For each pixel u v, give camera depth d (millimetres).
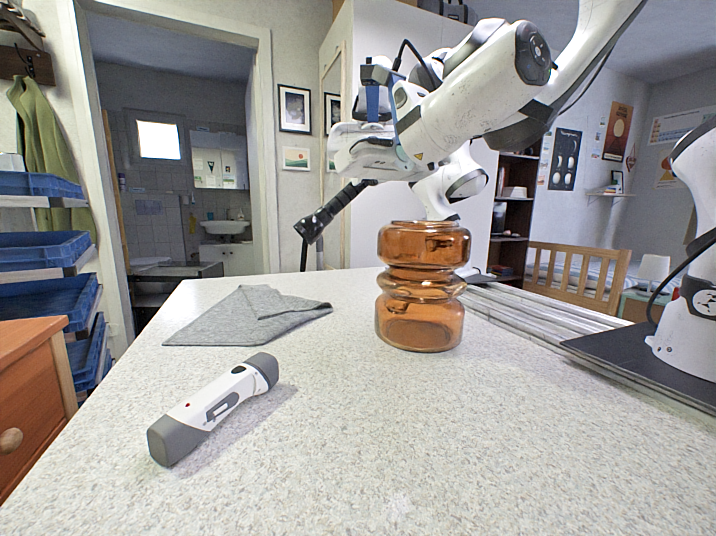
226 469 294
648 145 3227
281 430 347
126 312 1698
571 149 2852
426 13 1403
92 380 848
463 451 321
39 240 1112
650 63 2726
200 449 318
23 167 1087
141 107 3041
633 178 3364
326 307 759
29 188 699
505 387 438
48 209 1365
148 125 3147
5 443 384
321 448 322
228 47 2561
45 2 1304
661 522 250
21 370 459
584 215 3140
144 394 409
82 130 1427
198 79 3184
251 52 2638
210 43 2502
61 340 559
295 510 256
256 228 2384
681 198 3015
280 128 1770
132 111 3066
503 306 780
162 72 3052
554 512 257
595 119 2905
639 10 367
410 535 237
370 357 521
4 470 416
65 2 1320
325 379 452
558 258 3110
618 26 371
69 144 1427
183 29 1567
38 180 706
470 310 750
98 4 1382
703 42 2379
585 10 396
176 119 3211
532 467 302
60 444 322
